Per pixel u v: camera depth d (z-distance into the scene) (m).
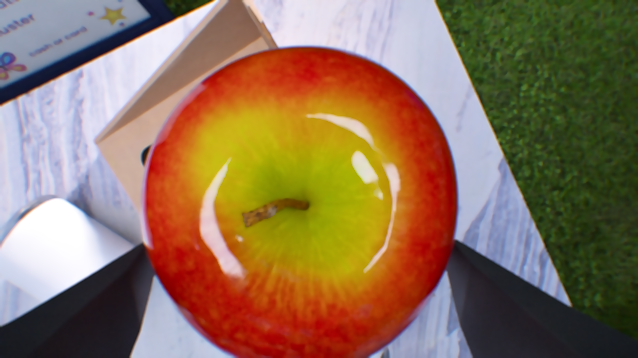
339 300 0.094
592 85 1.324
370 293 0.094
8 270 0.396
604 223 1.346
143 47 0.457
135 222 0.467
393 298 0.096
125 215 0.467
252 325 0.096
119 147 0.431
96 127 0.463
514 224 0.457
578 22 1.316
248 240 0.096
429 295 0.106
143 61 0.458
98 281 0.101
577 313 0.090
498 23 1.309
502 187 0.456
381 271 0.094
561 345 0.081
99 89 0.461
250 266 0.095
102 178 0.465
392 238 0.095
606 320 1.330
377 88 0.100
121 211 0.467
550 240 1.327
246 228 0.096
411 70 0.452
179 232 0.097
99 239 0.411
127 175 0.432
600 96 1.324
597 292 1.358
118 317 0.104
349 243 0.096
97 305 0.096
